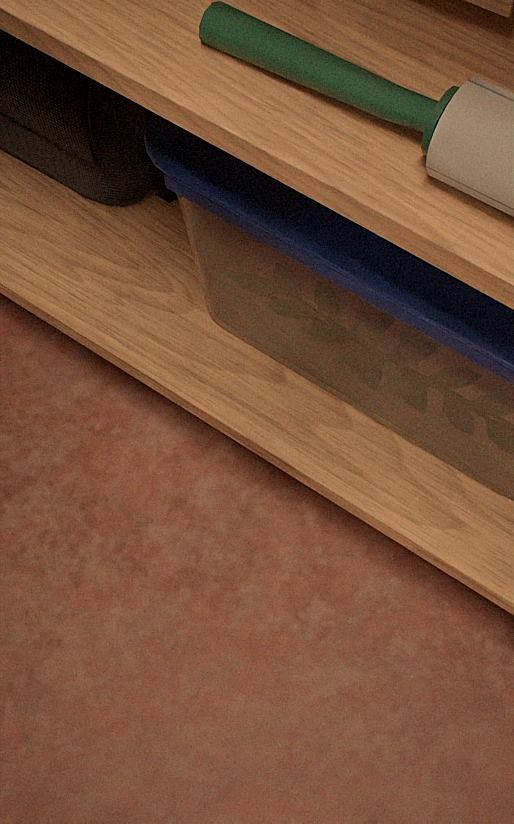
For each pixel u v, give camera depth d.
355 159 0.582
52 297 0.932
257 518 0.941
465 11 0.627
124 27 0.623
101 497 0.950
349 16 0.626
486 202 0.553
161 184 0.943
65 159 0.932
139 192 0.945
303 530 0.936
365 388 0.893
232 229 0.960
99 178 0.930
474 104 0.535
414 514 0.846
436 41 0.617
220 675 0.884
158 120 0.757
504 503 0.849
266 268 0.942
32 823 0.836
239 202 0.727
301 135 0.589
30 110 0.882
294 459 0.866
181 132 0.752
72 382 0.998
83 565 0.924
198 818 0.837
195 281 0.937
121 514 0.943
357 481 0.858
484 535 0.838
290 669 0.885
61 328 0.932
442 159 0.545
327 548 0.929
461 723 0.866
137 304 0.928
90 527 0.938
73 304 0.929
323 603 0.909
